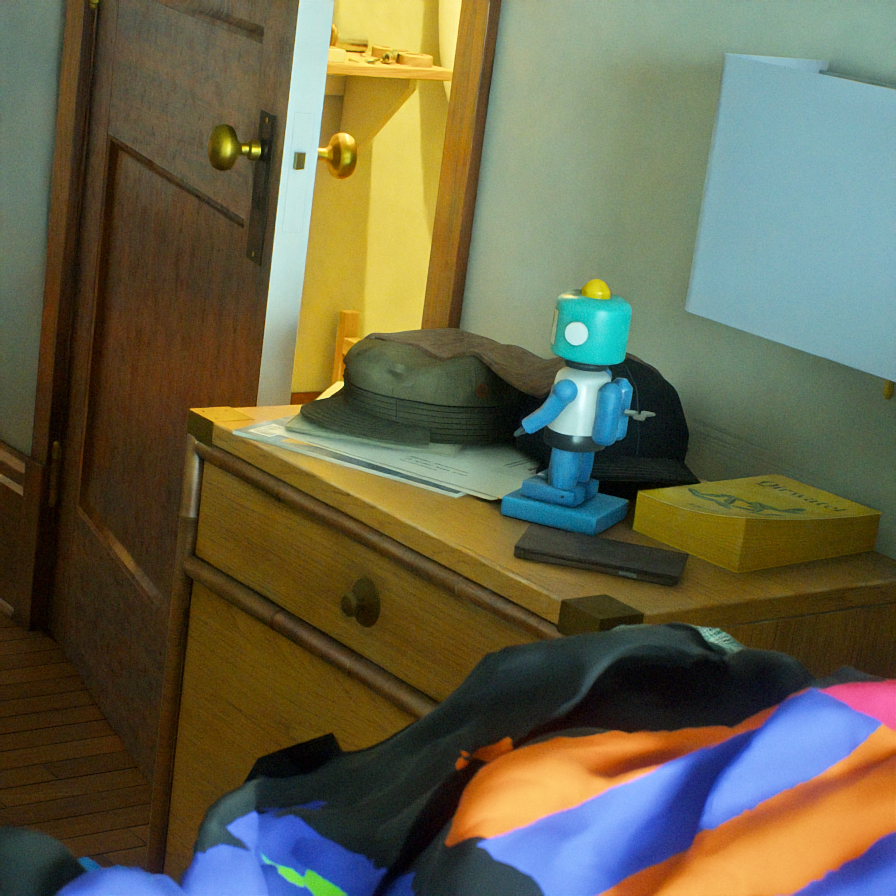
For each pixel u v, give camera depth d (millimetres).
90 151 3444
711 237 2169
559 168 2584
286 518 2251
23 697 3390
